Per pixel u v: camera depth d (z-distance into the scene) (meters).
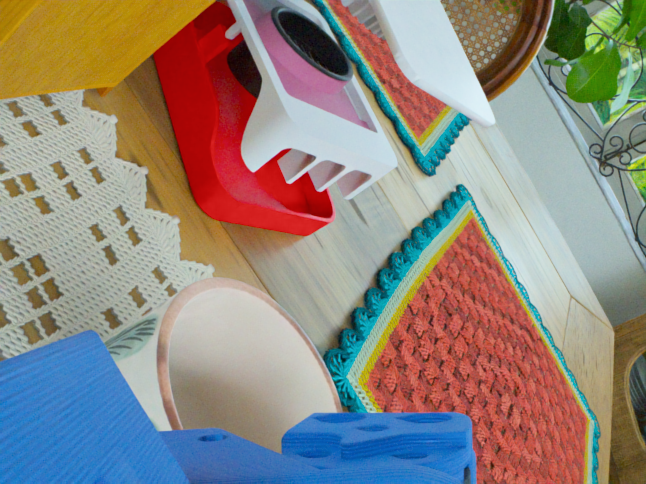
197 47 0.375
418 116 0.705
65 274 0.287
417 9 0.366
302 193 0.462
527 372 0.667
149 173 0.356
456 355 0.564
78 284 0.289
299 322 0.411
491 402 0.575
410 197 0.615
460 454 0.075
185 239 0.359
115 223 0.319
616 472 2.509
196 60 0.375
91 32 0.267
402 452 0.076
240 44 0.387
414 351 0.508
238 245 0.393
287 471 0.065
